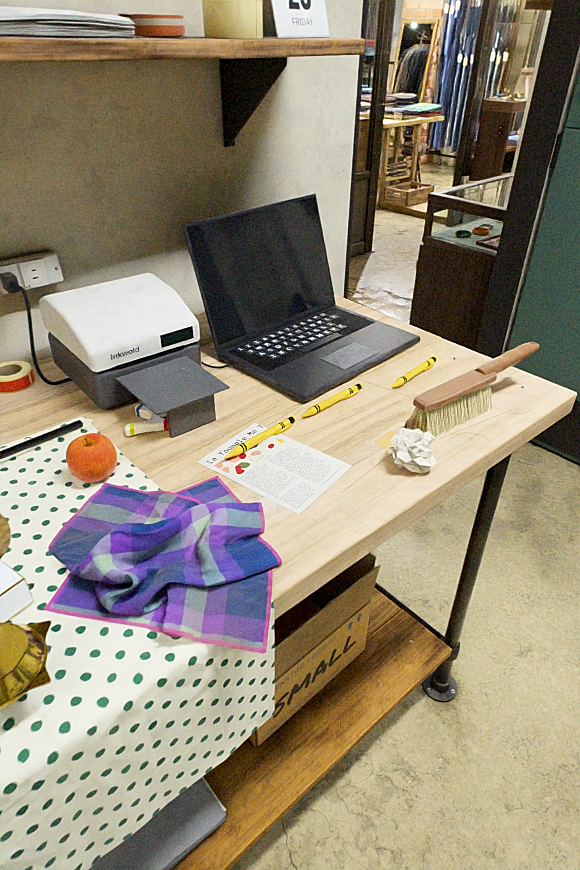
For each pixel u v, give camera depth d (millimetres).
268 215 1094
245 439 860
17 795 482
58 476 785
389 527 735
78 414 913
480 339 2355
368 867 1178
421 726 1409
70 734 501
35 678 495
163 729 585
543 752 1365
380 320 1223
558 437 2269
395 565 1827
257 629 598
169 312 935
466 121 4506
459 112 6357
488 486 1099
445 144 7112
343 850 1200
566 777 1322
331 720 1213
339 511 735
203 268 1014
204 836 1008
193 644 571
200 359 982
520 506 2061
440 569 1816
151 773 608
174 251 1150
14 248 956
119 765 560
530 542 1916
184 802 1041
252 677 661
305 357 1046
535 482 2171
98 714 515
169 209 1104
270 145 1190
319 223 1184
